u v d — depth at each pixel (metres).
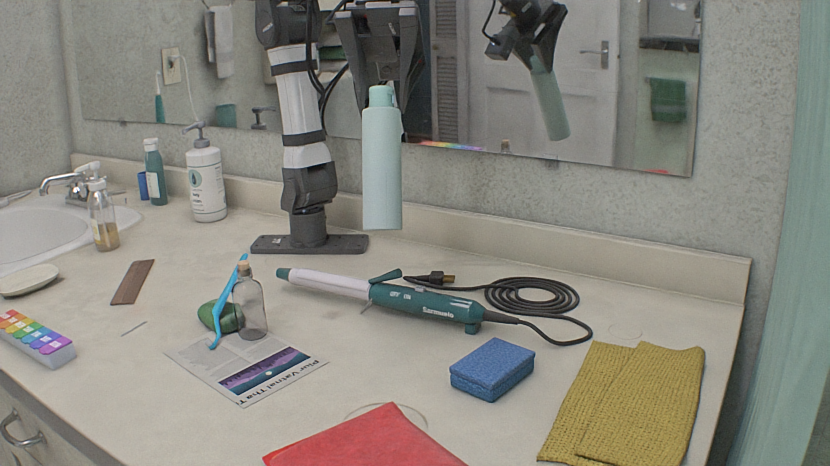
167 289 0.948
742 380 0.885
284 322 0.843
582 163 0.922
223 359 0.752
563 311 0.845
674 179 0.856
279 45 0.957
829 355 0.224
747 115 0.774
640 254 0.898
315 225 1.063
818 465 0.841
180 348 0.777
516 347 0.717
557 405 0.651
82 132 1.622
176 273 1.007
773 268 0.814
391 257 1.049
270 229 1.195
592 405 0.639
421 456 0.553
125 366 0.734
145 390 0.686
